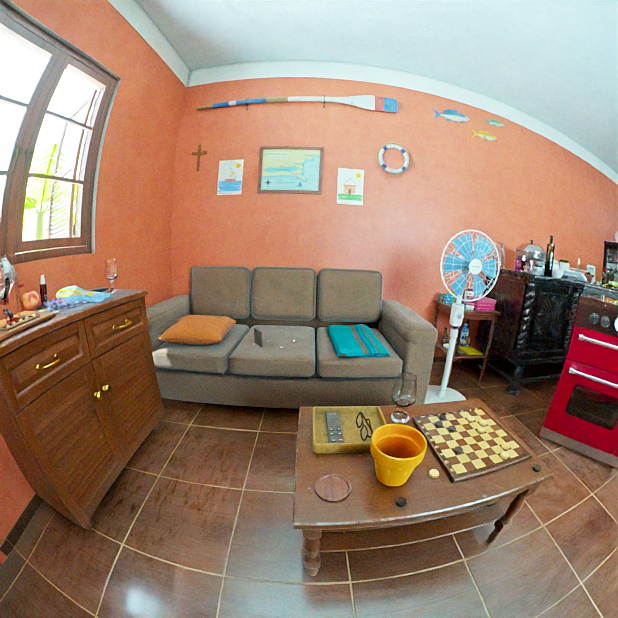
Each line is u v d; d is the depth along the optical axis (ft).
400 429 2.184
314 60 5.463
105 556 1.354
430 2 2.639
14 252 1.700
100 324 2.619
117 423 2.769
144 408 3.531
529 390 5.946
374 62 5.451
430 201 6.723
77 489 1.639
